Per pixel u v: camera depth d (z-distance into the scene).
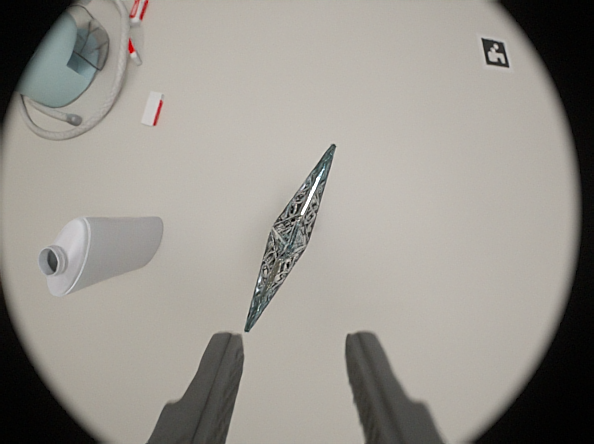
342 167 0.384
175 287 0.384
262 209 0.385
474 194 0.382
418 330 0.380
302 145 0.386
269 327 0.382
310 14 0.389
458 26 0.386
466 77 0.385
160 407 0.381
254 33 0.389
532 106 0.383
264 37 0.389
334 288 0.382
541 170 0.381
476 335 0.378
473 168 0.382
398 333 0.380
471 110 0.384
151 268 0.385
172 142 0.388
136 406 0.382
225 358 0.080
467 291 0.380
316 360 0.380
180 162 0.387
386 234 0.382
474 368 0.377
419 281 0.381
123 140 0.388
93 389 0.383
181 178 0.387
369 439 0.060
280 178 0.385
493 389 0.376
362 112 0.385
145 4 0.386
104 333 0.384
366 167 0.384
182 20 0.391
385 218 0.383
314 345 0.381
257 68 0.388
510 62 0.384
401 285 0.381
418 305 0.380
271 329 0.382
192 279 0.384
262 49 0.388
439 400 0.377
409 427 0.052
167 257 0.385
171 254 0.385
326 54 0.387
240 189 0.385
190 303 0.384
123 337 0.384
